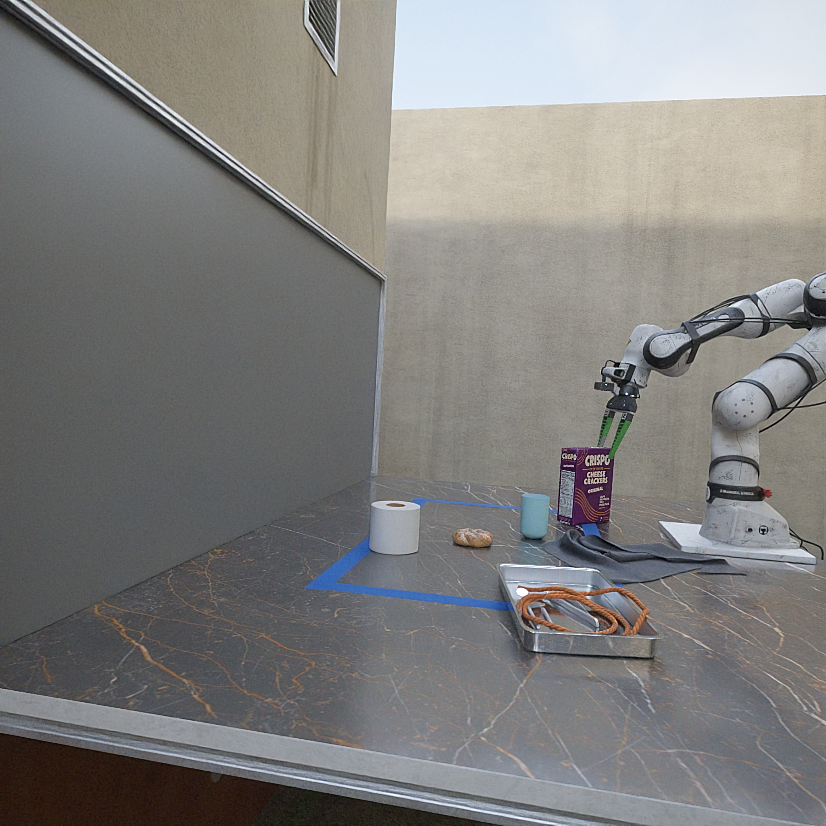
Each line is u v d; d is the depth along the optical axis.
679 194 3.704
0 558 0.779
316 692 0.715
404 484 2.312
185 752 0.664
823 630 1.002
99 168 0.909
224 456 1.320
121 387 0.984
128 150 0.968
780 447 3.632
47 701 0.676
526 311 3.890
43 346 0.826
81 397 0.900
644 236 3.747
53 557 0.865
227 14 1.322
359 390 2.267
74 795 1.000
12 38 0.753
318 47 1.823
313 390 1.811
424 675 0.771
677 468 3.742
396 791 0.617
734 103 3.636
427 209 3.993
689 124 3.685
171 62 1.140
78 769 1.006
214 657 0.791
